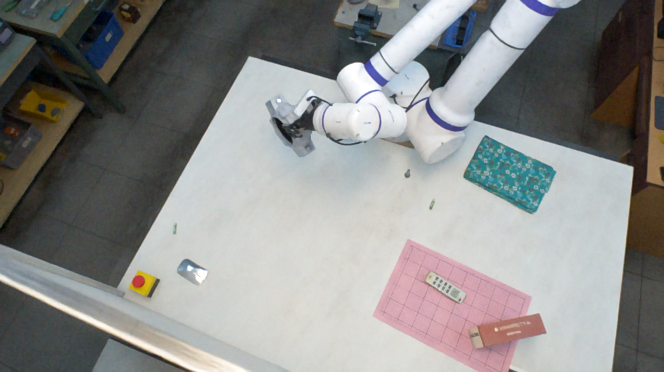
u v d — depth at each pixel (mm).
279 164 1678
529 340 1366
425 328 1395
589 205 1546
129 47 2789
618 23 2683
